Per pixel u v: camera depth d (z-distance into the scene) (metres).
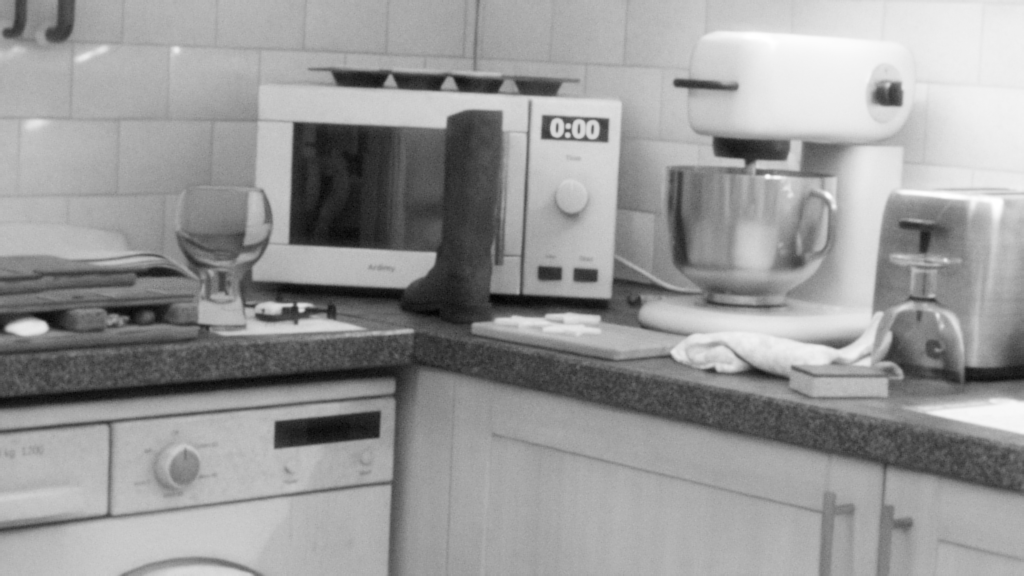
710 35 2.407
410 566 2.453
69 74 2.749
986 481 1.840
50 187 2.750
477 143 2.425
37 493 2.104
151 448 2.218
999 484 1.831
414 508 2.443
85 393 2.213
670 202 2.403
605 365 2.183
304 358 2.289
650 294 2.865
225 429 2.280
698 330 2.367
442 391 2.398
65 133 2.755
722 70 2.369
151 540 2.236
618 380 2.165
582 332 2.303
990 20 2.537
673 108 2.925
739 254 2.359
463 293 2.452
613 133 2.623
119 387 2.138
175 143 2.873
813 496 2.009
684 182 2.378
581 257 2.642
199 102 2.891
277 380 2.363
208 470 2.271
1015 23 2.510
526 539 2.314
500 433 2.330
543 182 2.634
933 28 2.599
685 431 2.127
